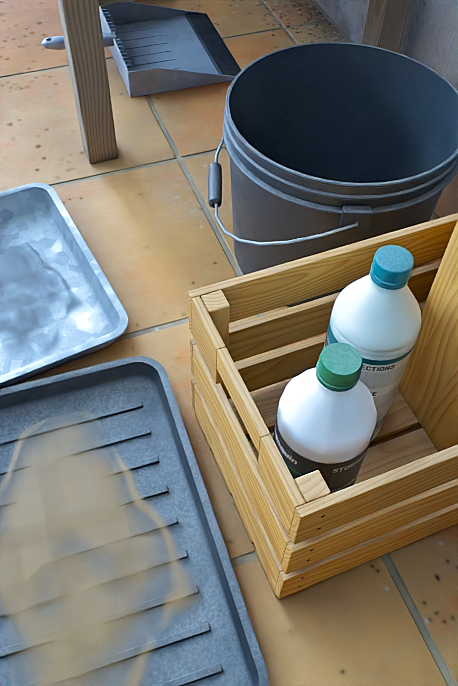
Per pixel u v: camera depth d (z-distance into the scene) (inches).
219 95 47.39
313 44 34.45
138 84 46.41
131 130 44.77
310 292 27.43
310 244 31.37
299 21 53.81
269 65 34.16
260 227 32.47
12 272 36.67
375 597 26.85
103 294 34.73
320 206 29.12
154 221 39.59
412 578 27.34
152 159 42.99
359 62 35.10
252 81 33.87
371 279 23.45
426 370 29.17
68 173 42.00
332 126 38.06
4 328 34.41
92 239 38.58
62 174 41.93
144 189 41.27
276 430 23.32
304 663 25.34
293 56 34.61
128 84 46.37
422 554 27.94
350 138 38.39
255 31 52.71
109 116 40.36
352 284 25.06
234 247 37.45
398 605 26.68
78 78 37.84
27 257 37.37
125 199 40.68
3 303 35.40
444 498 24.25
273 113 36.50
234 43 51.56
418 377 30.01
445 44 41.87
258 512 24.76
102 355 33.71
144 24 52.68
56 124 45.00
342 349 20.54
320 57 35.02
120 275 36.96
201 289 24.99
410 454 30.17
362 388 21.76
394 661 25.44
